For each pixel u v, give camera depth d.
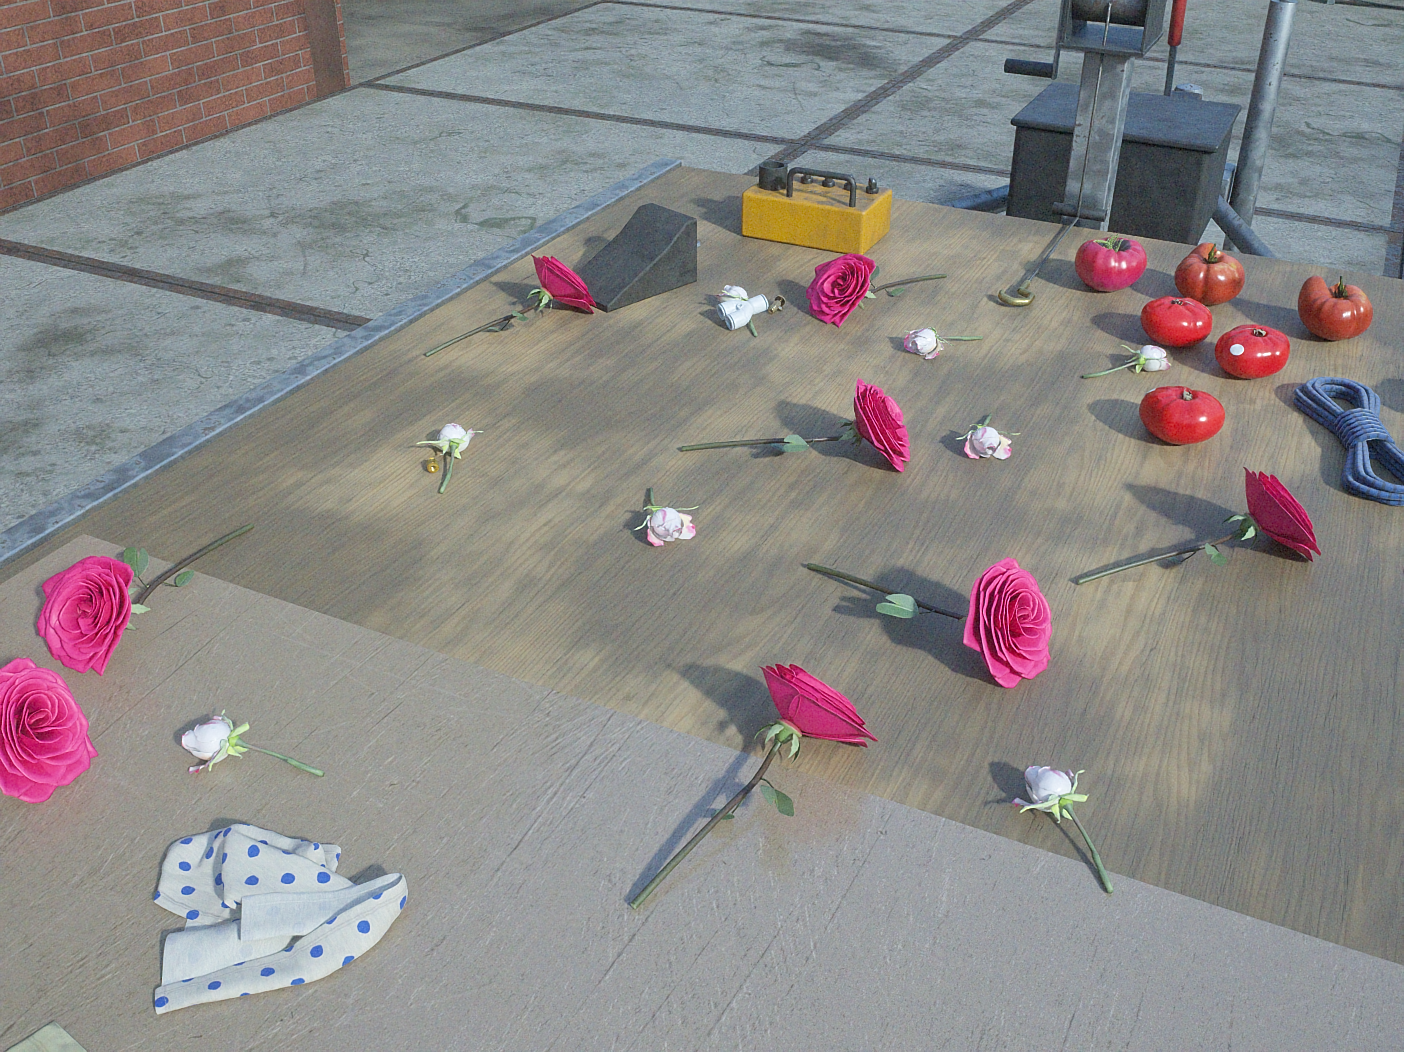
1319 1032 0.996
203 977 1.028
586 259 2.358
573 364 1.990
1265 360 1.915
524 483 1.691
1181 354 2.033
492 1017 1.007
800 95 5.376
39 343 3.306
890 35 6.352
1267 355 1.913
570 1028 0.999
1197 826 1.182
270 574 1.514
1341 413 1.806
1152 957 1.057
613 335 2.080
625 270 2.191
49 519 1.589
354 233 3.981
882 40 6.257
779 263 2.346
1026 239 2.459
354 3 6.991
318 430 1.810
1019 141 2.754
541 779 1.230
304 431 1.807
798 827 1.179
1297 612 1.460
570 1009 1.014
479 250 3.861
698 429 1.816
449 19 6.633
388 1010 1.011
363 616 1.446
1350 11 7.026
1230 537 1.546
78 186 4.373
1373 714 1.313
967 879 1.128
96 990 1.023
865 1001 1.021
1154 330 2.022
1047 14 6.823
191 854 1.139
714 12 6.792
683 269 2.235
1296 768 1.246
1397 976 1.039
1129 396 1.909
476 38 6.260
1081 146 2.506
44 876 1.122
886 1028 1.000
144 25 4.489
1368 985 1.032
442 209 4.167
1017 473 1.718
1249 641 1.415
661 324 2.117
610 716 1.306
